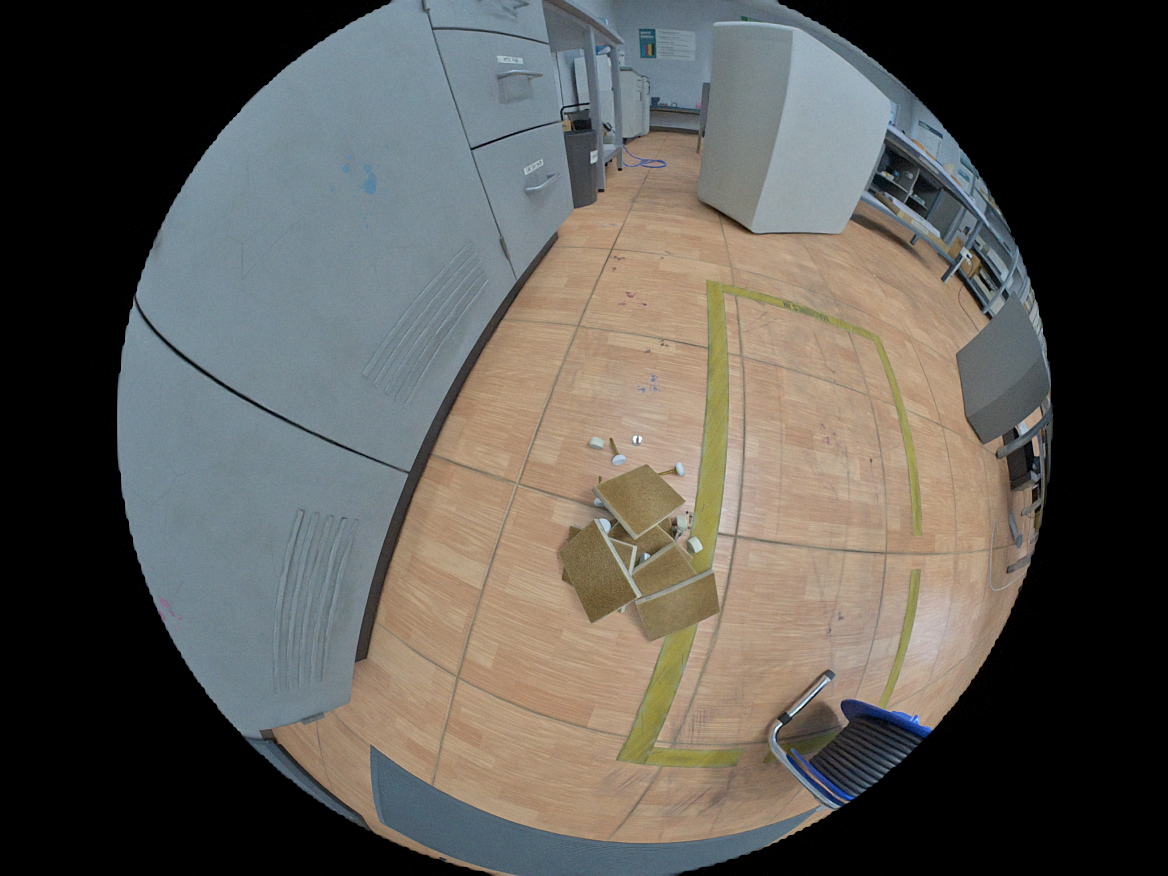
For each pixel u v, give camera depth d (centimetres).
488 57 15.7
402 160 18.2
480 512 42.9
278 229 10.0
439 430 50.6
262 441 14.0
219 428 9.5
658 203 91.8
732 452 42.9
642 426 47.0
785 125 34.6
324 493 21.7
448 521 42.6
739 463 41.9
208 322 6.8
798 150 42.2
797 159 45.4
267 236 9.3
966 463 28.8
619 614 33.8
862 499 34.7
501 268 46.8
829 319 54.7
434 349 36.4
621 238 77.3
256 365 12.5
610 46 46.1
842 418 42.5
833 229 76.4
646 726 24.2
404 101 12.6
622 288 64.3
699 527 38.1
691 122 230.2
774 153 44.5
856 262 69.4
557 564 38.2
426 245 28.1
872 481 35.6
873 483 35.4
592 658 30.9
